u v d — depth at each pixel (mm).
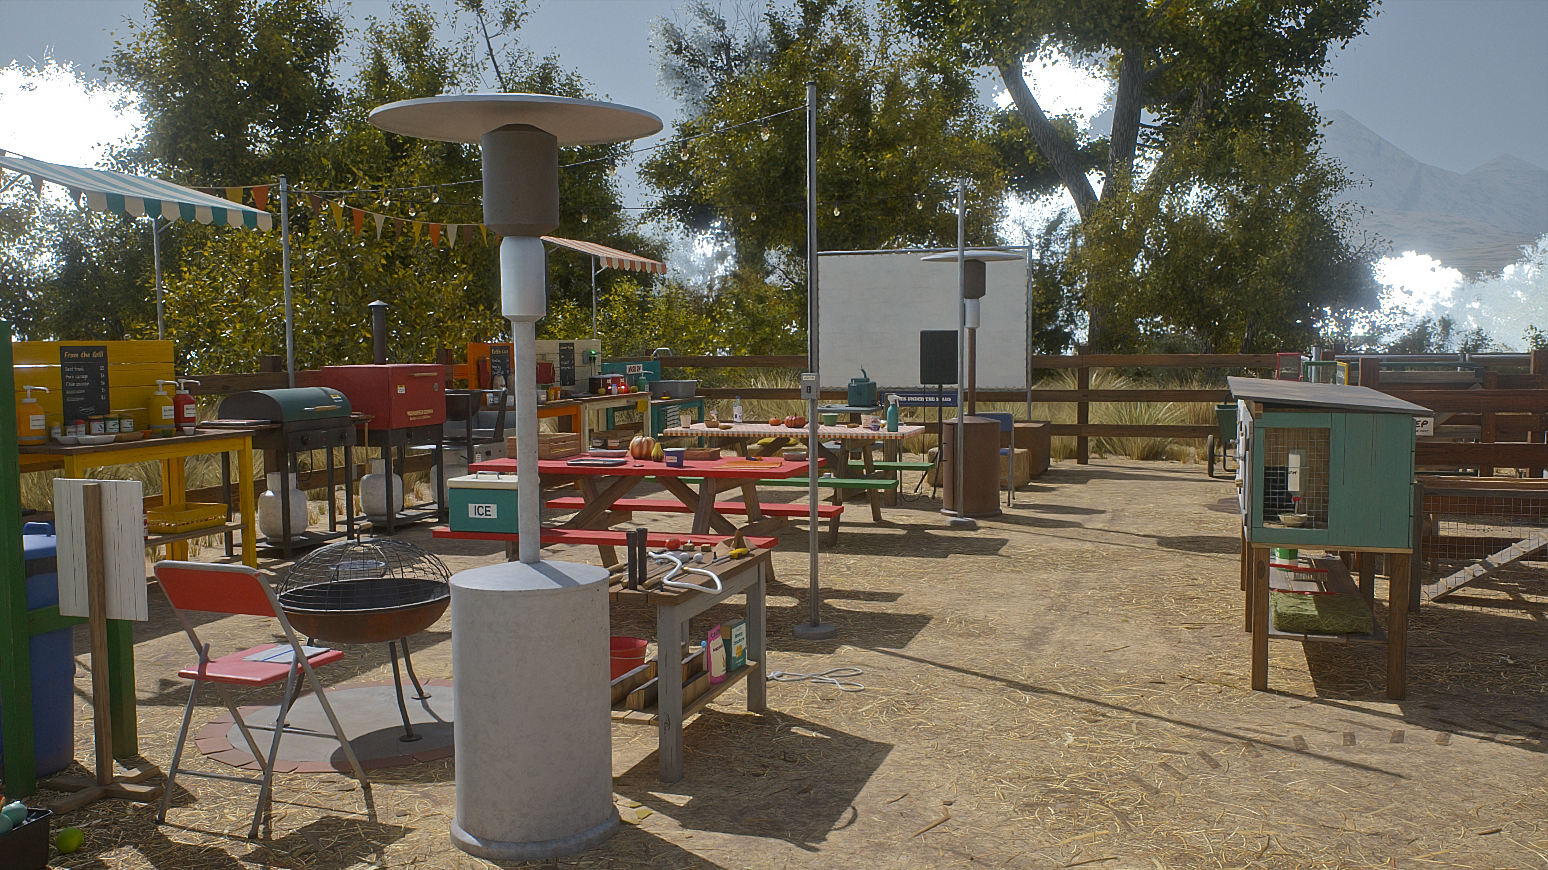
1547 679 5528
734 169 32911
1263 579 5338
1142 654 5990
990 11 38333
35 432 7199
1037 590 7502
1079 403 14694
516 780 3687
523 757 3682
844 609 7021
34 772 4274
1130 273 27196
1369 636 5356
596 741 3798
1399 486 5150
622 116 3728
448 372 11822
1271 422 5272
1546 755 4544
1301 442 5892
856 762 4504
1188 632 6425
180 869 3654
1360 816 3979
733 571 4732
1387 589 7466
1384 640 5285
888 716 5043
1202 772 4380
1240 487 5941
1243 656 5943
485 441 10791
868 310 15147
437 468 10445
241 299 18491
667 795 4195
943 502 10712
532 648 3660
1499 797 4138
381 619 4740
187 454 7805
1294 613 5442
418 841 3834
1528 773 4360
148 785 4255
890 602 7196
